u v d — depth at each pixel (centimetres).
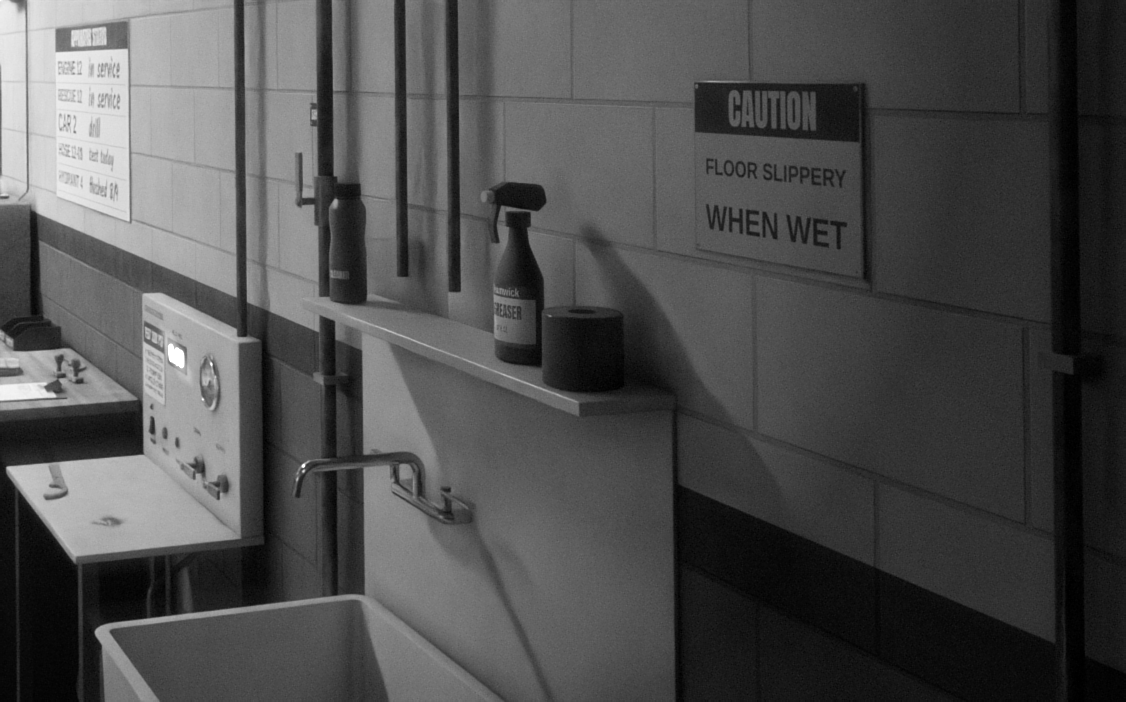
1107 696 141.8
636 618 211.9
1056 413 143.2
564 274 230.4
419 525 275.9
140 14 450.9
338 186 286.3
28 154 602.2
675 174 204.0
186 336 387.5
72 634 445.5
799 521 181.4
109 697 272.7
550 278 234.2
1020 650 151.1
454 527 263.1
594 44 222.2
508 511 245.4
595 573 221.6
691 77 200.6
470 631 257.9
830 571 176.5
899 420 166.1
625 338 215.3
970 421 156.8
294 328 335.6
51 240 567.8
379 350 291.7
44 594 443.1
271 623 287.5
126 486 394.0
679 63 203.0
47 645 443.2
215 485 357.9
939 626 161.0
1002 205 152.8
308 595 329.0
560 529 230.5
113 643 271.0
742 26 190.7
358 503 303.5
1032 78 149.2
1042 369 148.4
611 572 217.7
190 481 385.2
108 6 486.2
